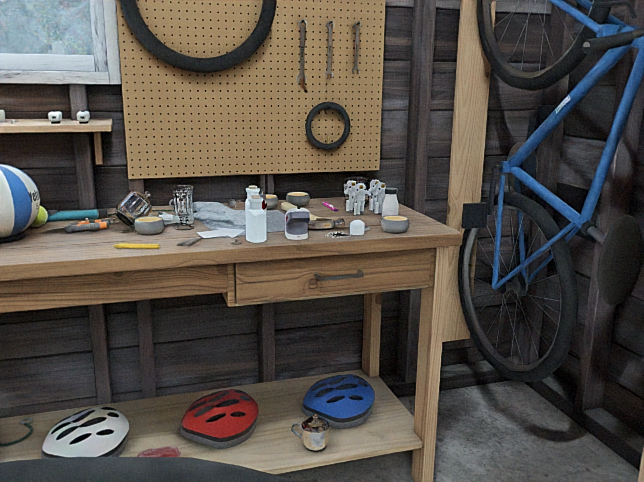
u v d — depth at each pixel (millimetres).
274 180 2359
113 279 1578
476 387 2765
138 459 334
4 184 1590
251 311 2465
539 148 2661
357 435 2063
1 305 1512
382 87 2399
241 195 2335
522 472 2171
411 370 2650
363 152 2320
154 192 2236
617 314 2365
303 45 2112
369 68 2246
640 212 2225
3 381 2238
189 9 2014
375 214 2056
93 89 2091
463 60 2344
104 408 1966
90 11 2032
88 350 2319
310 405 2114
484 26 2260
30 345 2238
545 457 2259
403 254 1808
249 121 2162
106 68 2086
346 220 1965
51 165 2110
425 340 1959
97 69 2079
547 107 2164
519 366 2207
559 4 1805
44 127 1810
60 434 1858
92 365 2324
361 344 2656
